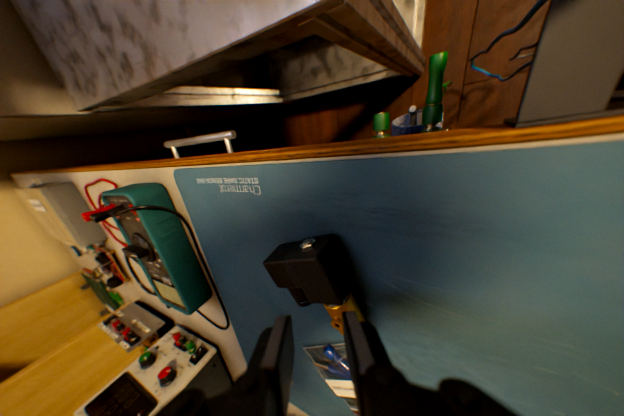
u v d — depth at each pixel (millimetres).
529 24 541
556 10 81
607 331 109
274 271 173
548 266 109
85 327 835
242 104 629
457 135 107
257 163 177
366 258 160
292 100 775
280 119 969
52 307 761
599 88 84
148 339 504
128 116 499
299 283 162
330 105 836
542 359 129
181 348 415
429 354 168
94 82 314
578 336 116
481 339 142
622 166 86
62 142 776
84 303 825
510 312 126
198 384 379
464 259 126
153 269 308
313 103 866
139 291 547
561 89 87
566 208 97
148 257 279
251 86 744
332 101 826
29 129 502
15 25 351
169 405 66
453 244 126
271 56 723
